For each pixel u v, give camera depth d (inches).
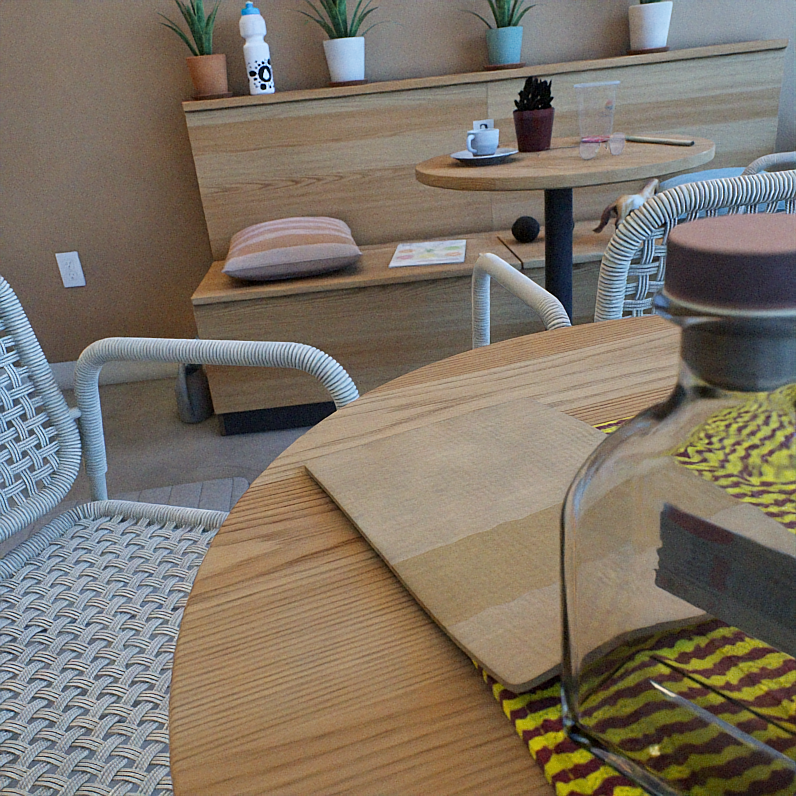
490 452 15.68
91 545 36.69
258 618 12.00
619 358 20.51
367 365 84.57
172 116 93.73
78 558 36.08
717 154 94.31
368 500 14.40
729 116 92.61
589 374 19.70
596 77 89.76
